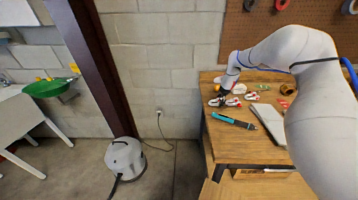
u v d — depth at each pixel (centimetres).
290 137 19.8
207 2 83.9
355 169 13.7
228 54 101.4
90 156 153.8
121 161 106.4
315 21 86.7
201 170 138.1
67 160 149.8
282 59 26.4
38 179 132.4
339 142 15.0
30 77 121.4
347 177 13.9
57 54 107.4
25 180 131.8
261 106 79.5
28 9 76.7
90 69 89.1
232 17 86.5
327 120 16.6
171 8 86.4
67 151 160.0
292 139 19.3
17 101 109.6
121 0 84.5
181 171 137.5
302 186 106.2
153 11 87.6
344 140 14.9
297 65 26.7
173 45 100.7
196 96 129.7
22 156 154.9
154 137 172.4
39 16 80.8
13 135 108.1
